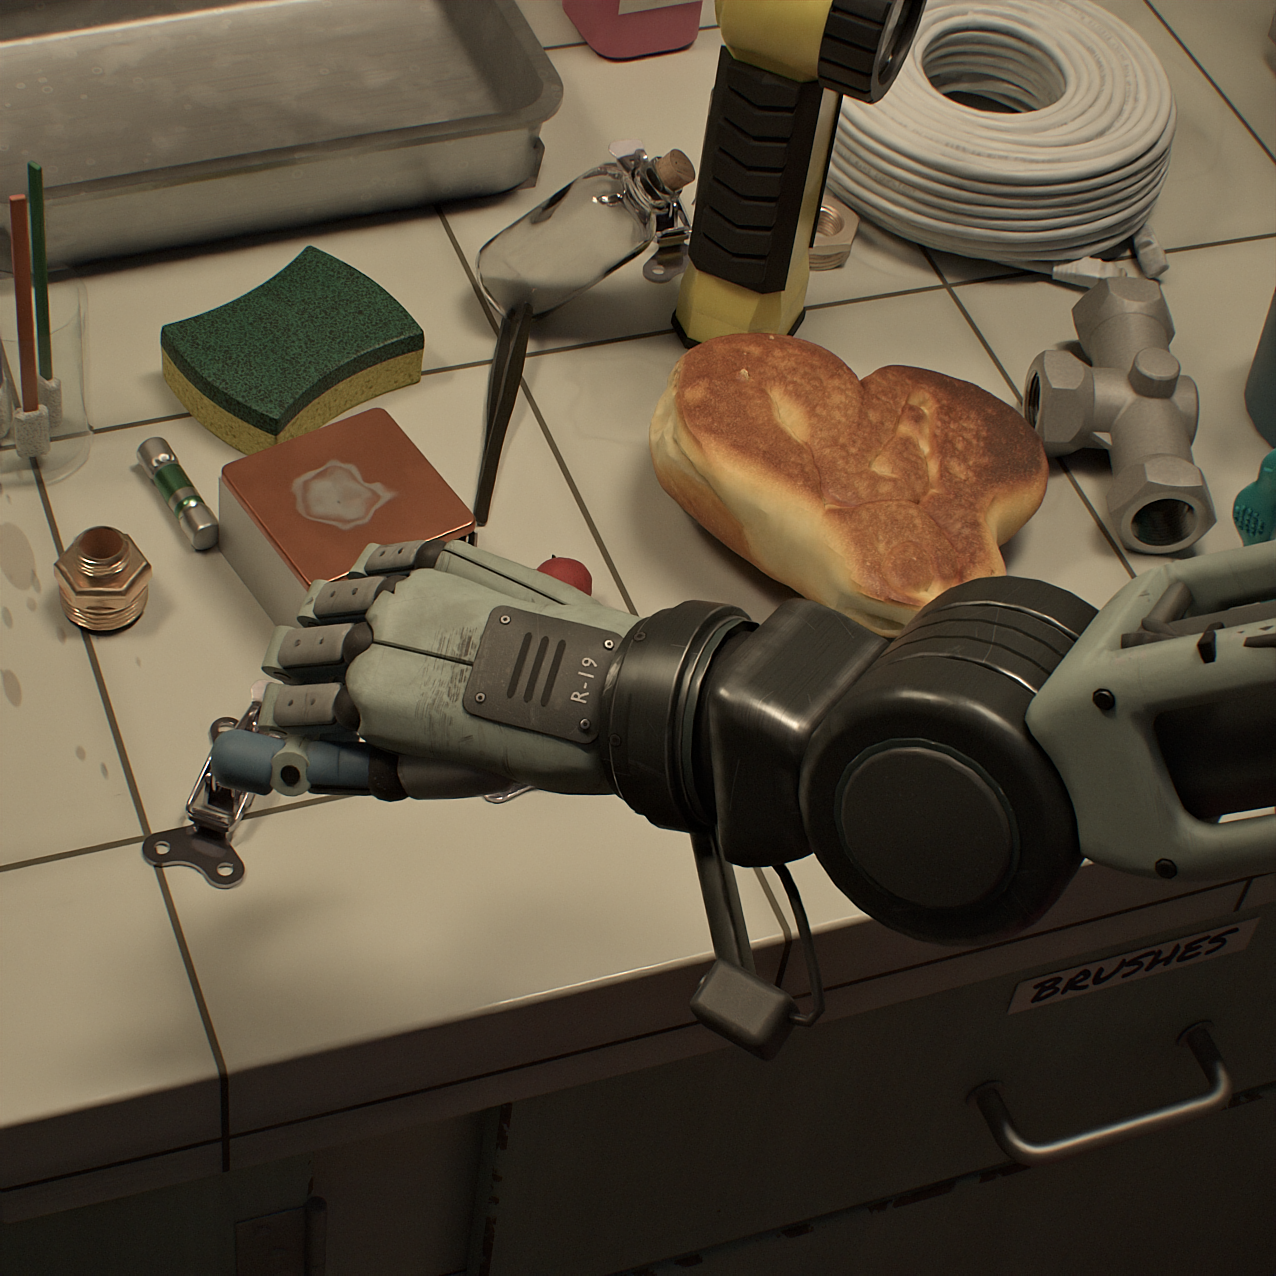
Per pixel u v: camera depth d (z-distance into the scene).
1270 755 0.666
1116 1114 1.161
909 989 0.993
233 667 0.989
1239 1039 1.150
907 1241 1.183
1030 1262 1.252
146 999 0.890
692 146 1.219
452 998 0.903
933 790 0.697
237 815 0.932
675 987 0.932
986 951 0.992
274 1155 0.924
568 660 0.772
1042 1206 1.208
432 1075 0.920
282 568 0.976
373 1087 0.912
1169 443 1.068
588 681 0.770
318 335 1.070
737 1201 1.092
